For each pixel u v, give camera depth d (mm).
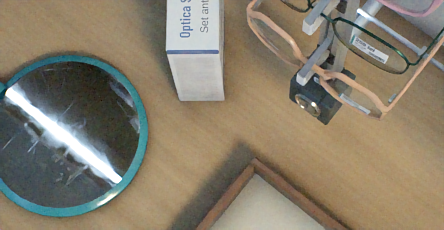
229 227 776
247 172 766
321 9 529
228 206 779
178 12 708
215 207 758
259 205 781
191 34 702
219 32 714
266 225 775
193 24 704
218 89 786
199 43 699
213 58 714
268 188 785
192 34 702
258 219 777
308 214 773
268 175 765
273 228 774
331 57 639
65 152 796
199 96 805
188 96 805
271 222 776
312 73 631
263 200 782
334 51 630
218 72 745
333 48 627
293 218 776
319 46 621
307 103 713
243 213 779
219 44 713
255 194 784
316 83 696
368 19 681
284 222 776
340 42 618
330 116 723
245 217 778
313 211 755
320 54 619
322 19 544
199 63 725
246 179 767
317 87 702
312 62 617
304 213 777
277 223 776
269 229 774
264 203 781
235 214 779
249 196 784
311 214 764
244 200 783
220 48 731
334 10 576
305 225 774
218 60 718
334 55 636
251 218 778
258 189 785
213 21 704
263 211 779
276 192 784
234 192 762
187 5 709
